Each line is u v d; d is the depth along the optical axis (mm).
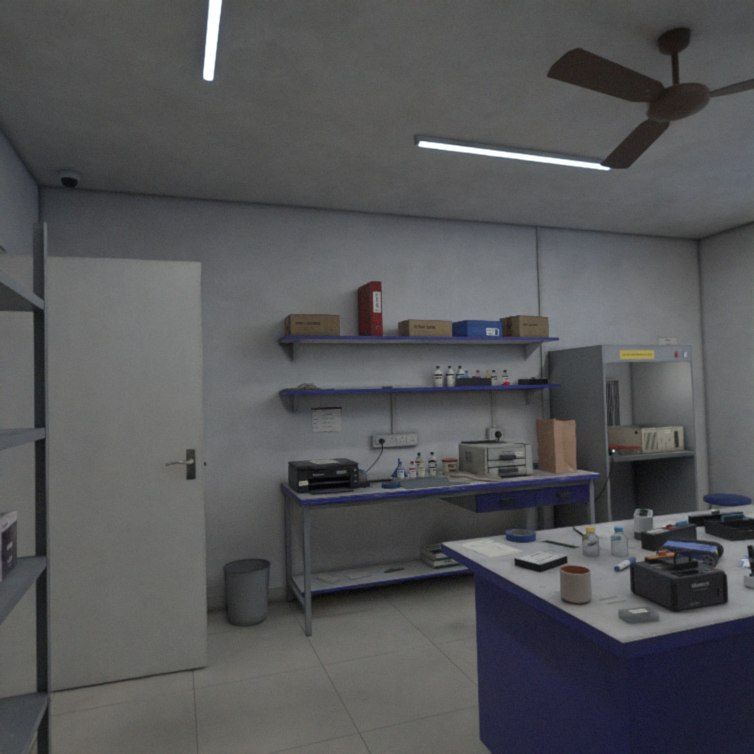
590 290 4621
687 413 4177
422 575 3663
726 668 1493
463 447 3924
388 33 2024
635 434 4098
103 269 2755
